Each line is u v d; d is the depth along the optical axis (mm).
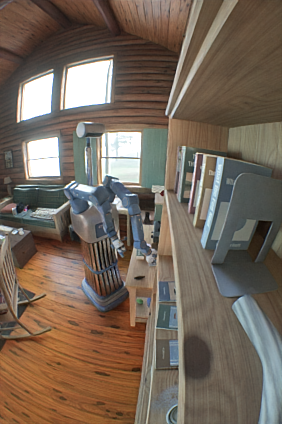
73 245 2636
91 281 1490
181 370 98
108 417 416
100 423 341
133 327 1362
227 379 74
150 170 2745
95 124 977
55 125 2635
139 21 1189
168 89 2187
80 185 962
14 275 1160
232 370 82
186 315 161
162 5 682
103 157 2904
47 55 1842
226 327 136
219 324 142
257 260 236
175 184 603
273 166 280
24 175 3152
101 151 2893
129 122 2547
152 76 2098
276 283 181
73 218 1205
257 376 63
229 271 225
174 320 452
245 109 240
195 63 131
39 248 2437
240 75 116
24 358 750
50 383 610
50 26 1240
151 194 3099
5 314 850
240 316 132
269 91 123
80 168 2800
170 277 658
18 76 2048
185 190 499
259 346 88
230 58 89
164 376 267
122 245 1053
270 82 100
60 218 2593
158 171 2685
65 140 2765
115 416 435
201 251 282
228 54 83
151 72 2075
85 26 1513
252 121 314
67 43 1729
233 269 229
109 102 2346
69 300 1595
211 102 259
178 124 539
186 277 222
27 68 1958
